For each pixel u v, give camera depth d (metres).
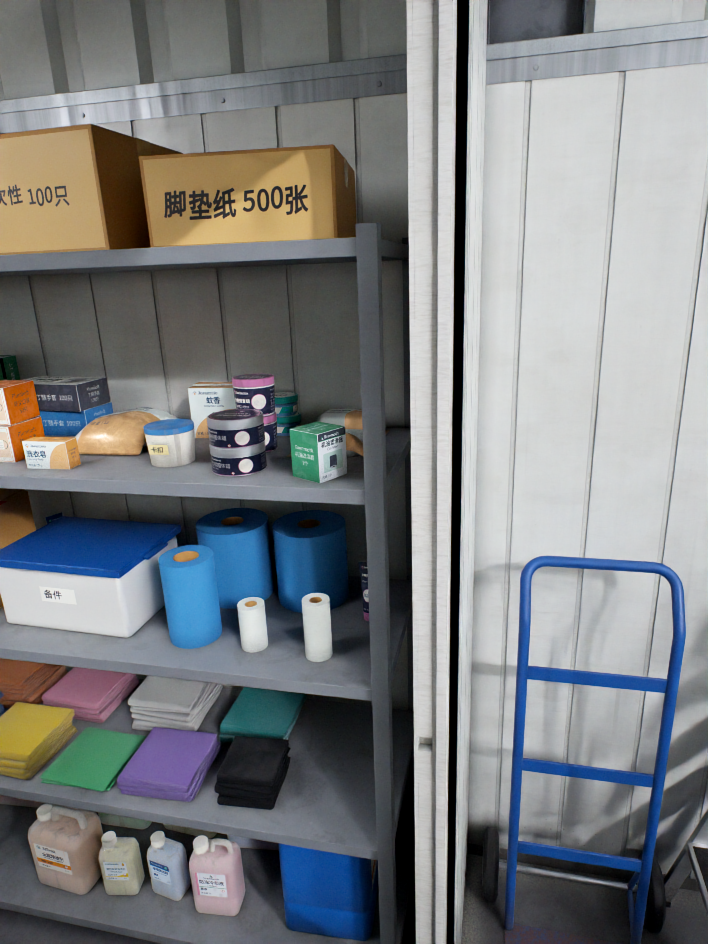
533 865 1.975
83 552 1.529
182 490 1.230
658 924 1.685
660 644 1.656
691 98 1.274
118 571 1.427
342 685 1.297
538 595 1.689
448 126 0.800
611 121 1.316
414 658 1.075
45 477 1.293
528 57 1.312
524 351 1.499
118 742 1.762
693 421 1.465
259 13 1.486
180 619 1.423
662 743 1.482
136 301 1.677
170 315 1.668
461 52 0.824
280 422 1.532
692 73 1.260
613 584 1.633
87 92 1.529
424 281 0.877
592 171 1.352
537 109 1.338
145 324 1.692
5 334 1.797
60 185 1.171
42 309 1.746
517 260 1.440
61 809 1.794
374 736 1.309
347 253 1.020
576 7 1.305
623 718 1.749
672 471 1.515
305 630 1.368
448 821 1.235
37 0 1.568
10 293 1.752
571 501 1.588
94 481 1.269
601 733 1.779
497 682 1.801
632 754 1.778
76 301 1.715
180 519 1.864
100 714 1.848
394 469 1.284
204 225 1.144
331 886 1.604
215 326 1.650
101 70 1.587
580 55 1.291
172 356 1.704
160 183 1.130
